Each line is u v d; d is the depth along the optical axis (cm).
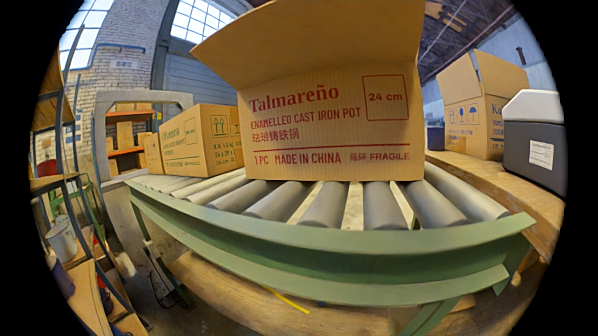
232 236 18.5
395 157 21.5
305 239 12.0
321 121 24.6
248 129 30.0
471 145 30.3
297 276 15.7
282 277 15.7
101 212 100.2
